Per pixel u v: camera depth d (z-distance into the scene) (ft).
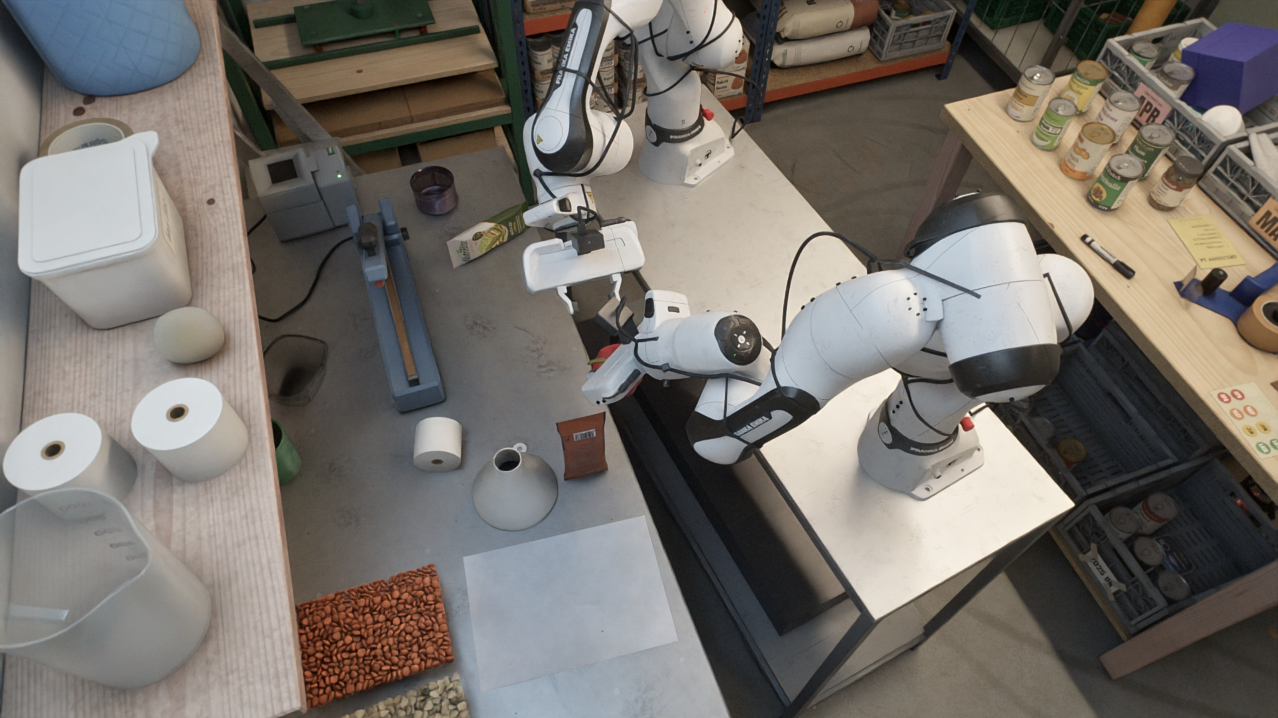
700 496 6.969
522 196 5.702
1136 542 6.591
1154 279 5.653
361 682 3.596
